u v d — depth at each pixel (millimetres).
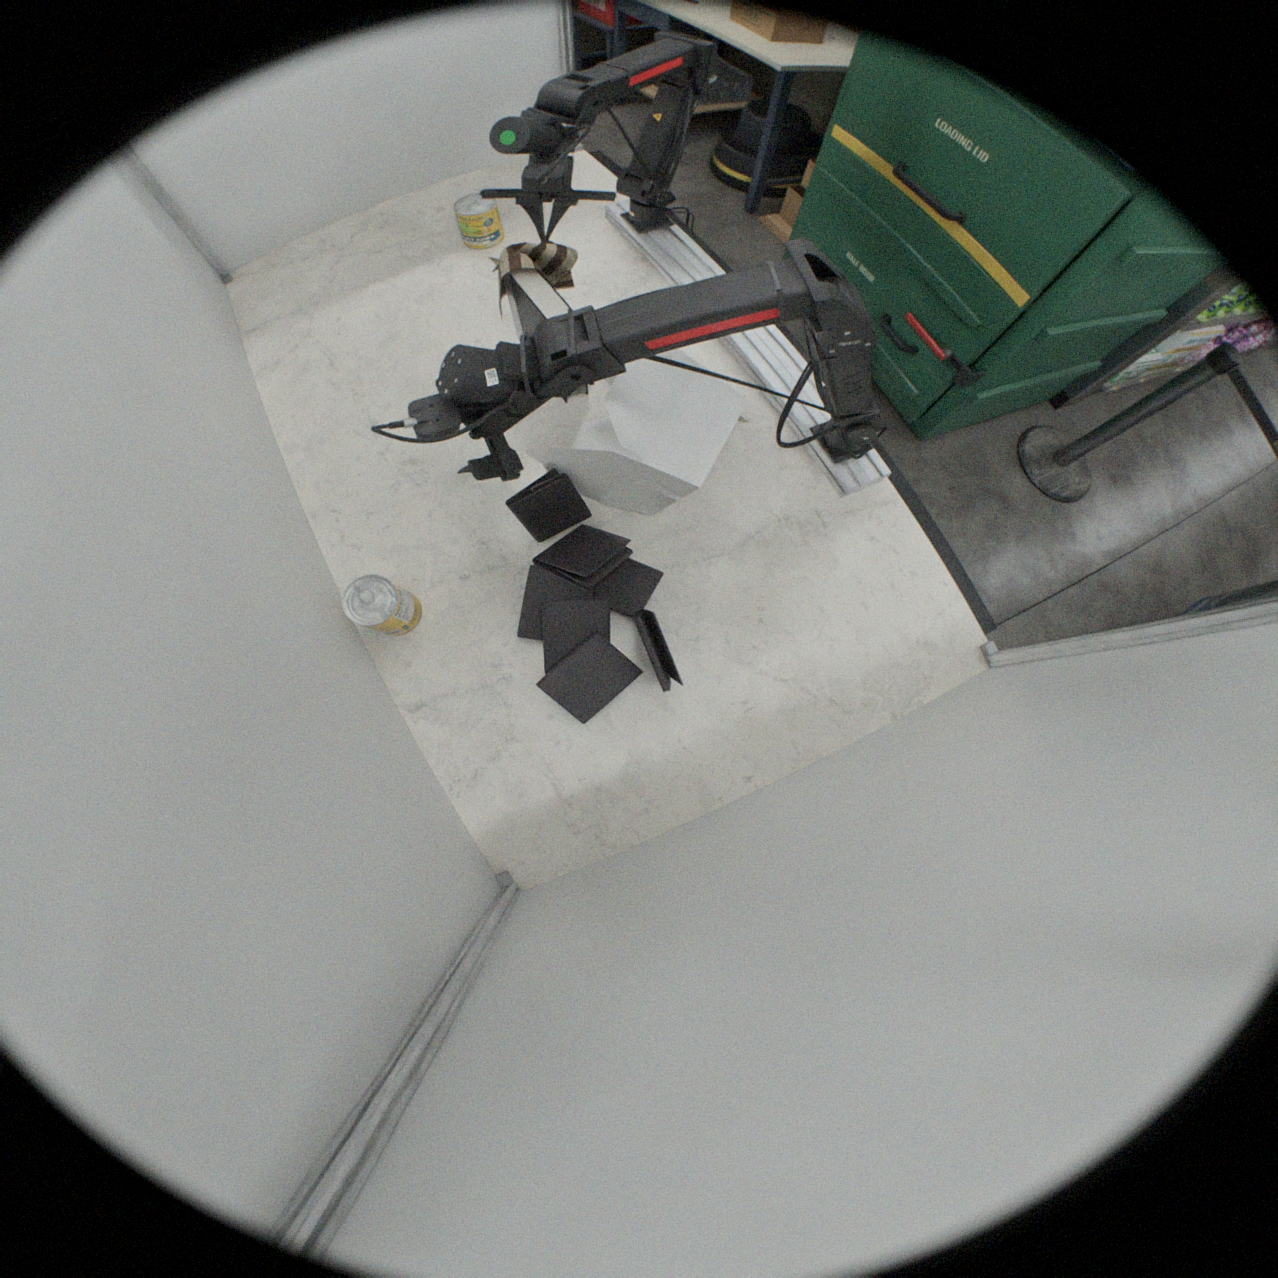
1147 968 160
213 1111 188
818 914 387
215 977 264
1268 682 285
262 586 633
